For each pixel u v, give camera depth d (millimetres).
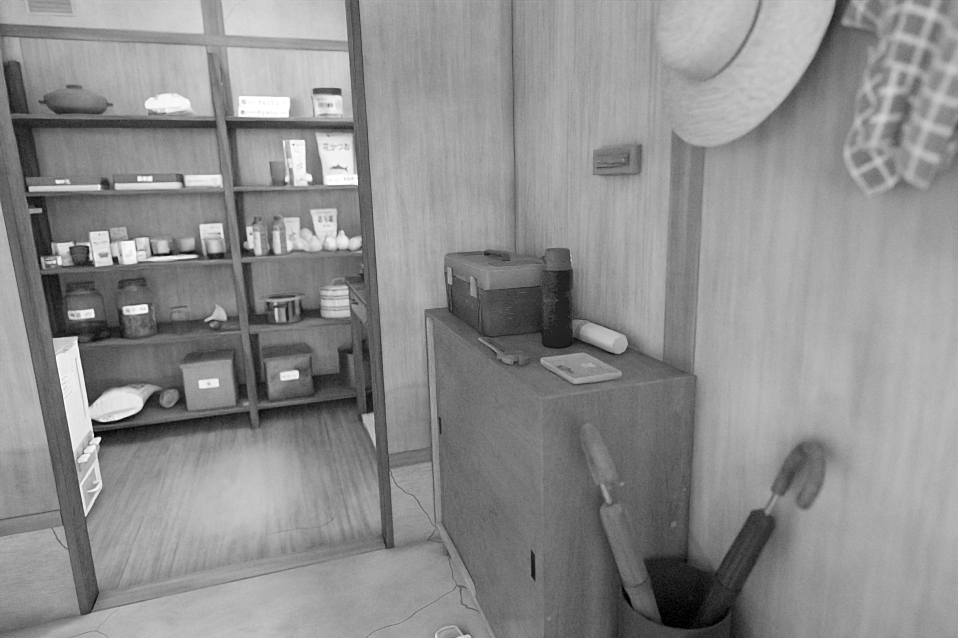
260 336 3792
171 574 2147
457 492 1965
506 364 1412
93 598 2004
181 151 3455
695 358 1297
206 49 3394
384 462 2186
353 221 3838
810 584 1063
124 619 1929
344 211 3809
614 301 1585
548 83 1823
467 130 2053
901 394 873
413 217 2051
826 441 1002
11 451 1801
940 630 853
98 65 3252
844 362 955
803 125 985
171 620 1918
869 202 890
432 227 2079
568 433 1222
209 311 3668
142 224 3463
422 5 1929
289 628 1868
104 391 3291
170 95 3020
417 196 2042
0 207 1677
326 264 3836
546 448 1212
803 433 1045
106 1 3209
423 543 2288
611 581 1333
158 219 3484
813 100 963
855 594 978
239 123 3252
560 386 1251
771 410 1108
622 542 1122
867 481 938
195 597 2023
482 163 2092
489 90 2050
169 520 2499
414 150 2009
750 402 1156
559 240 1853
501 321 1660
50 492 1856
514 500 1401
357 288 2973
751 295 1127
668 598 1332
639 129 1409
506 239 2175
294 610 1946
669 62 1042
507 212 2156
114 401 3192
